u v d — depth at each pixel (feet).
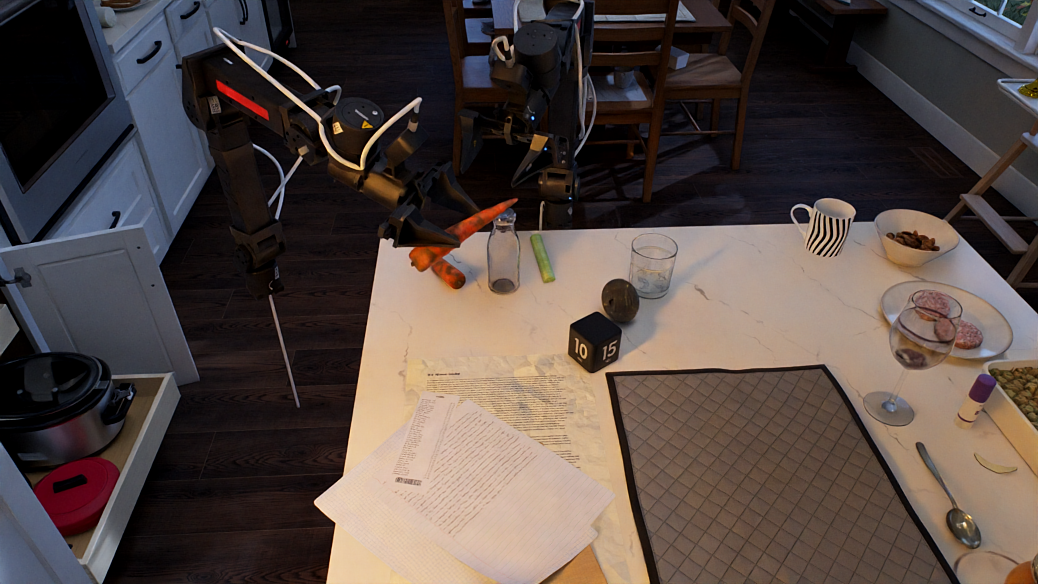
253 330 8.614
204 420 7.484
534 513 3.142
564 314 4.246
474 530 3.072
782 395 3.718
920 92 13.462
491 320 4.195
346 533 3.071
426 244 3.074
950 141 12.586
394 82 14.736
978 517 3.168
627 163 12.073
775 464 3.367
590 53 4.362
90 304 6.452
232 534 6.428
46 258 6.065
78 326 6.530
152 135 8.912
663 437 3.487
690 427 3.541
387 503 3.177
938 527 3.126
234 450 7.178
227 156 3.728
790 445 3.458
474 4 14.067
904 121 13.538
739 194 11.302
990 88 11.630
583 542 3.035
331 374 8.041
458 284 4.378
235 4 12.144
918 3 13.340
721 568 2.942
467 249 4.767
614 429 3.549
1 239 6.064
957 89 12.427
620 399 3.666
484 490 3.235
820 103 14.153
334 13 18.290
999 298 4.416
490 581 2.890
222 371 8.058
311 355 8.282
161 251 9.010
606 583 2.891
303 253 9.891
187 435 7.322
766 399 3.695
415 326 4.145
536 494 3.219
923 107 13.312
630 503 3.190
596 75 11.214
